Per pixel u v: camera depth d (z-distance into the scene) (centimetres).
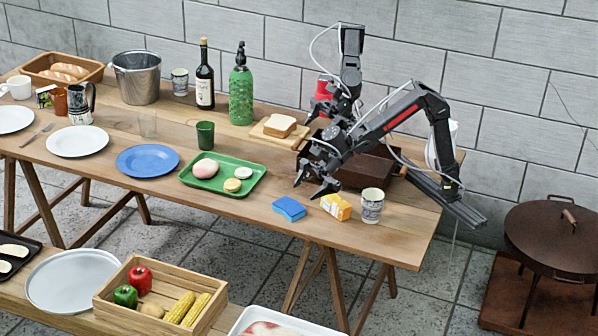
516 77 301.0
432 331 301.4
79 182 345.9
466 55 304.2
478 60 303.3
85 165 260.4
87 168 258.8
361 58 323.0
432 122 228.5
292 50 334.1
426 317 307.9
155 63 303.6
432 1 298.1
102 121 286.7
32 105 294.8
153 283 251.9
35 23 384.3
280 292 316.6
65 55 319.5
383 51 317.3
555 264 274.6
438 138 230.7
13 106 289.7
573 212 298.7
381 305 312.5
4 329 293.2
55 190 372.5
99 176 255.2
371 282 324.3
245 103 282.8
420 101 221.0
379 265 334.1
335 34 321.9
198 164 257.3
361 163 261.0
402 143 282.2
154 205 365.4
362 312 279.1
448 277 329.5
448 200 245.3
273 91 349.4
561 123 303.8
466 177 333.2
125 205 364.7
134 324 231.1
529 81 299.9
